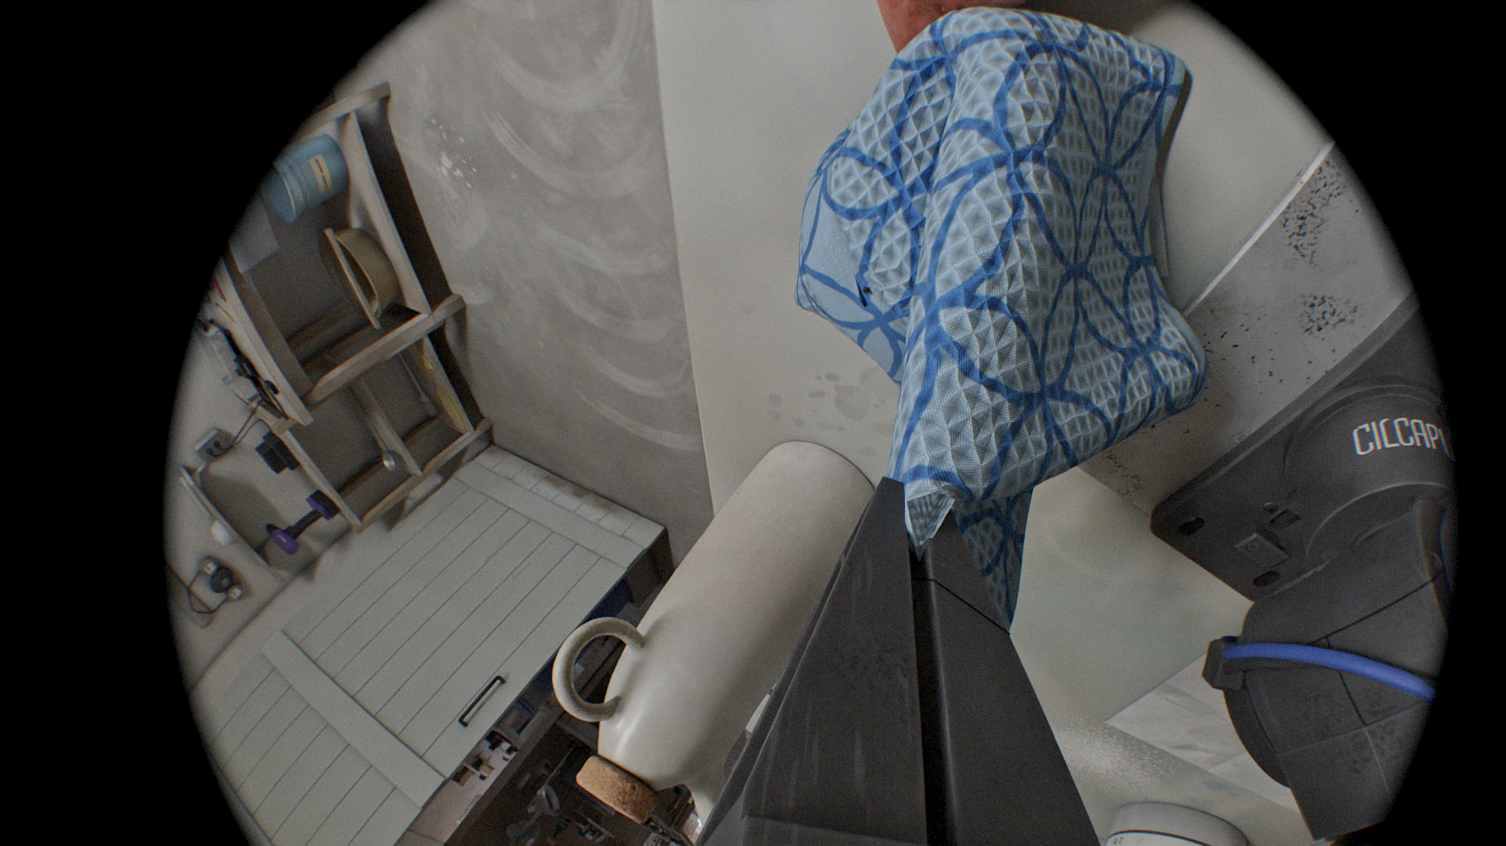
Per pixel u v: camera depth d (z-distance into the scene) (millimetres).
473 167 1542
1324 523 159
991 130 123
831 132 222
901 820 72
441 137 1509
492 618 2197
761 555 303
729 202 268
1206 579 286
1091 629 357
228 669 1982
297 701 1908
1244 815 419
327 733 1847
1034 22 127
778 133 232
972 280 121
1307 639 124
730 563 299
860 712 81
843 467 350
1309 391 189
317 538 2337
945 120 160
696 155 257
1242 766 376
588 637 252
